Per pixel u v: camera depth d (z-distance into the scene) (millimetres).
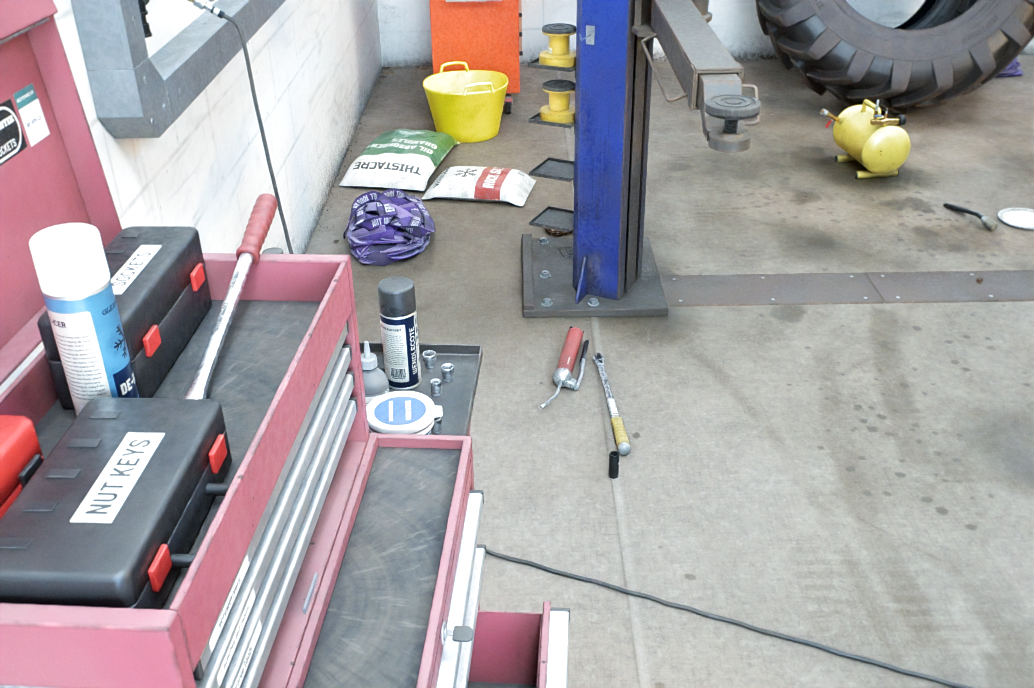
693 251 4166
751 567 2554
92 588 804
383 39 6637
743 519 2713
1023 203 4530
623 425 3056
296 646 1138
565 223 3765
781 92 6056
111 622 780
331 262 1333
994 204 4527
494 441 3043
